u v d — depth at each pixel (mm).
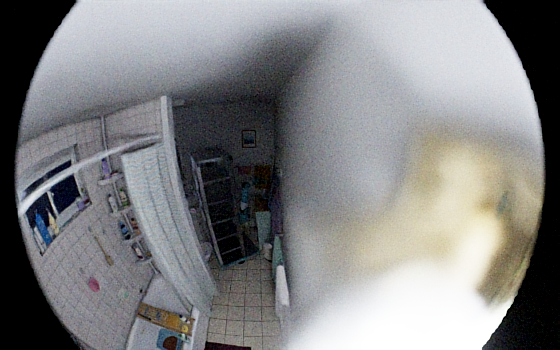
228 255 2252
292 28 265
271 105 2510
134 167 682
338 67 251
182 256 1112
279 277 898
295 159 749
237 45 348
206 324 1202
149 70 370
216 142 2634
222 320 1357
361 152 215
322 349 55
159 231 861
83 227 586
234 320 1384
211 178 1718
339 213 293
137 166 711
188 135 2538
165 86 658
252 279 2011
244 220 2161
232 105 2452
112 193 1028
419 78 93
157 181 922
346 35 196
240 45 350
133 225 1183
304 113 538
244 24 240
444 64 61
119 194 1113
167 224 988
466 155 53
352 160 242
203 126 2517
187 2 127
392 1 77
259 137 2675
